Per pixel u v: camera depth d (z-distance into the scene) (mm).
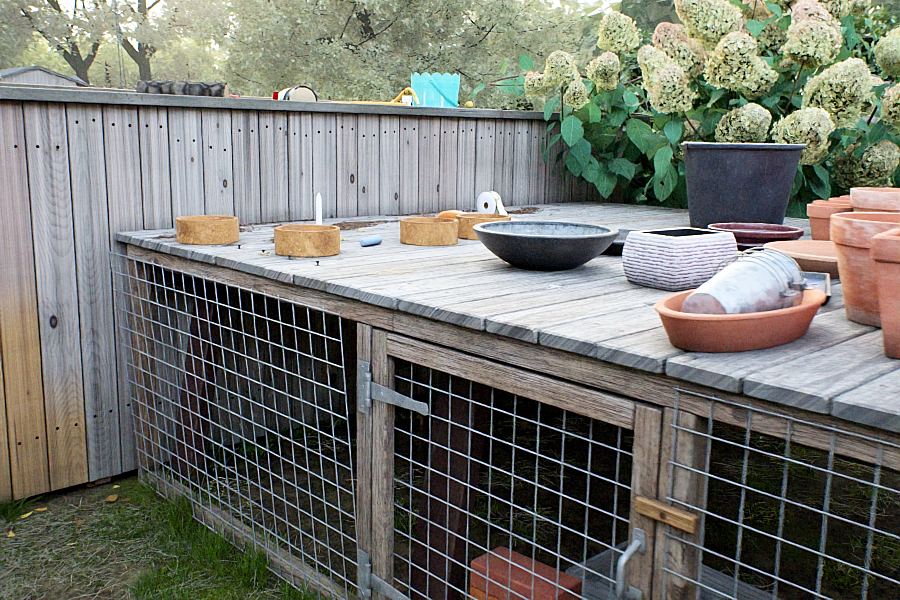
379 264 1852
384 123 2905
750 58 2894
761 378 1029
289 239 1930
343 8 31393
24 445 2256
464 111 3114
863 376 1046
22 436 2249
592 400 1225
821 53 3016
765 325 1146
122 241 2303
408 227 2172
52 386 2282
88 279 2305
